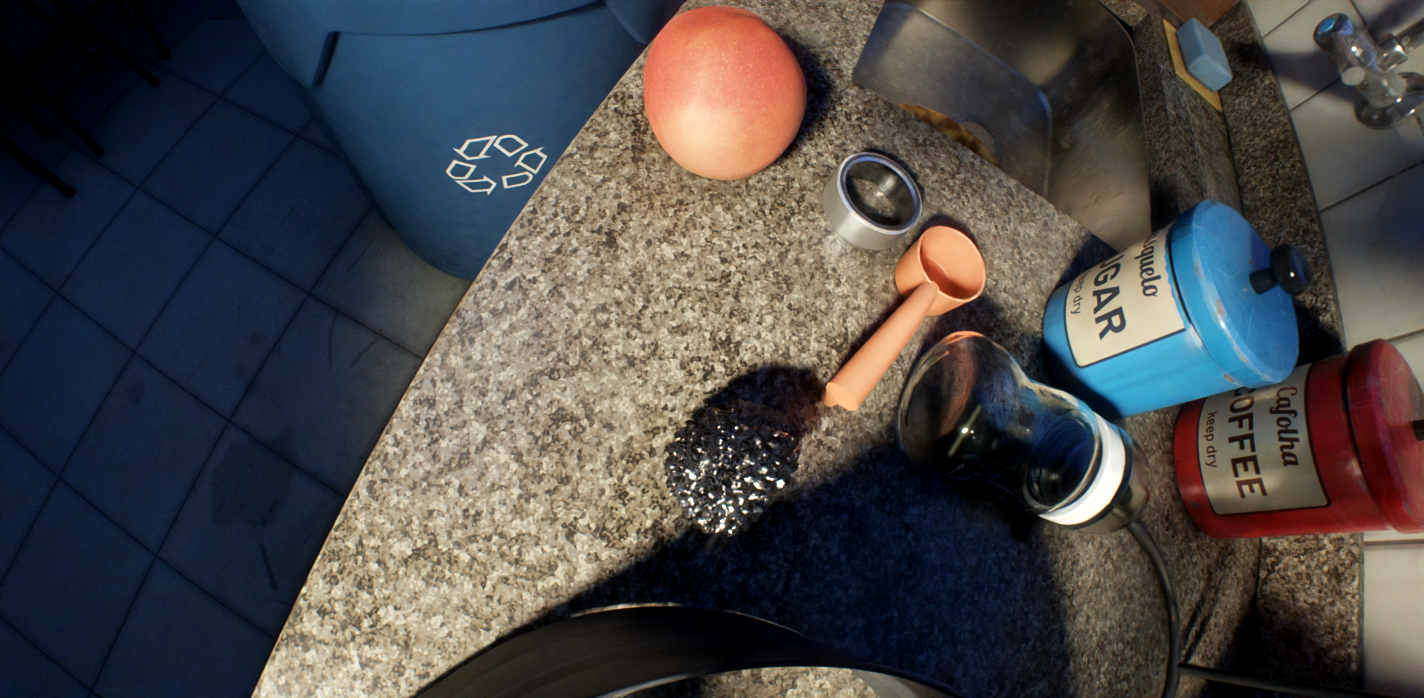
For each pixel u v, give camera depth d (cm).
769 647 15.9
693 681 19.8
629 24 58.9
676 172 26.9
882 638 22.0
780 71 21.6
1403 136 27.7
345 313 102.3
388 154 66.7
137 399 84.9
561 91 63.5
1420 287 24.5
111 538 75.7
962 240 26.7
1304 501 21.2
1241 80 46.2
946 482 25.1
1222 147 45.1
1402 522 16.9
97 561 73.5
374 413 98.1
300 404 94.6
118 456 80.6
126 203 95.0
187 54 109.7
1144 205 42.7
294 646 16.6
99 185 94.1
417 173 70.7
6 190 86.5
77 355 83.0
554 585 19.9
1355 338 28.4
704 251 25.9
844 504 23.6
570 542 20.6
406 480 19.7
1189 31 47.8
